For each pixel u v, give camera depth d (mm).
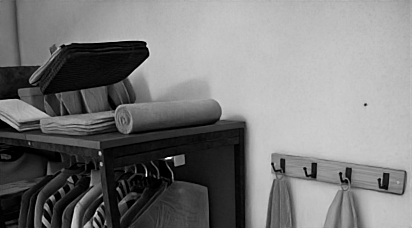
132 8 1401
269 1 1086
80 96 1343
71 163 1432
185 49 1314
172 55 1355
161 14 1329
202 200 1266
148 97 1486
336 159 1121
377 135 1032
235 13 1161
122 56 991
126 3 1412
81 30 1616
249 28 1150
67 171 1348
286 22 1078
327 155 1133
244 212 1351
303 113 1136
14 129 1176
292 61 1105
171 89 1405
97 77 1065
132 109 909
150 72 1442
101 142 830
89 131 926
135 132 946
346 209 1104
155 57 1405
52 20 1728
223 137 1179
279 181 1206
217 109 1145
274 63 1140
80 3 1571
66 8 1639
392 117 994
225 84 1262
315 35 1042
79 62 911
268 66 1154
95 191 1168
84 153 893
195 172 1426
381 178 1045
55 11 1695
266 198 1304
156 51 1393
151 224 1002
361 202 1116
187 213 1172
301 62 1091
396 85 963
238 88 1238
